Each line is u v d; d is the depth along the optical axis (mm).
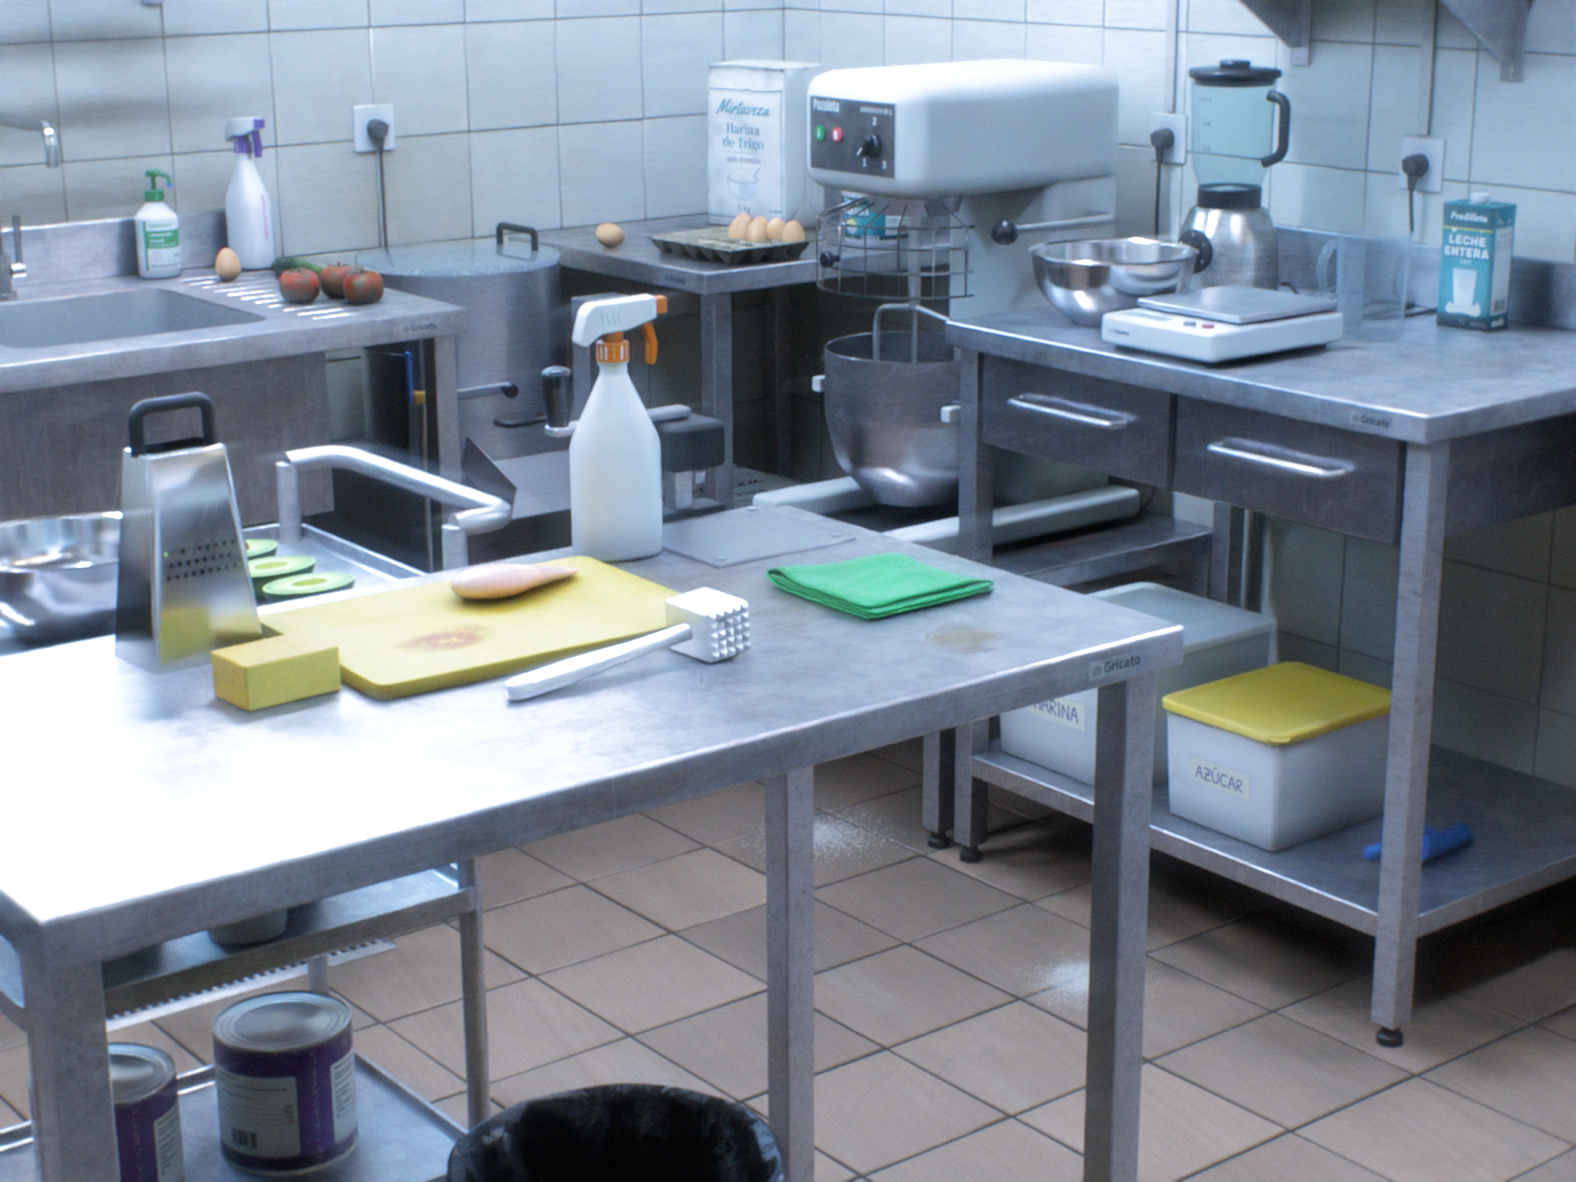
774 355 5306
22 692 2152
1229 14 4264
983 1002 3640
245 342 3828
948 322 3912
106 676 2194
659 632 2214
